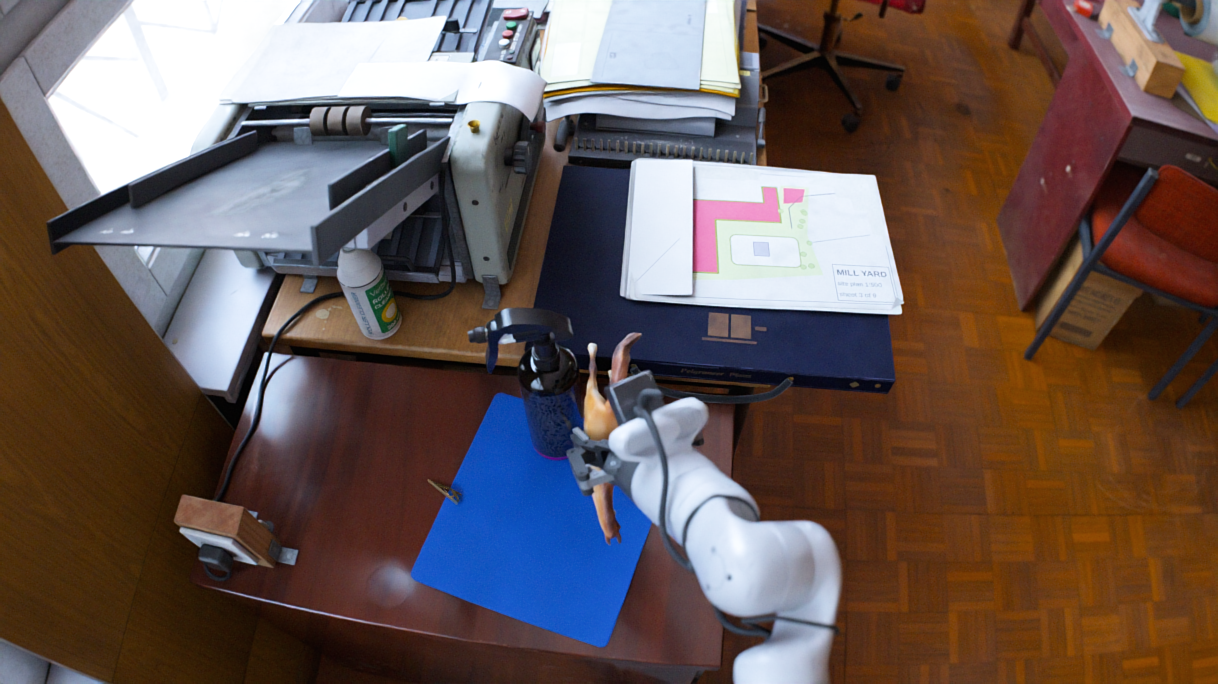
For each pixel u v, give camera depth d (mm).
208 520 842
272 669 1304
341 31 1109
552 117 1323
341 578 933
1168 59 1355
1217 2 1268
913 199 2272
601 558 949
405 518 984
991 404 1849
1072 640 1474
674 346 1053
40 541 693
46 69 730
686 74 1299
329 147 1009
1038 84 2685
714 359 1040
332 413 1075
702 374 1055
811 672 492
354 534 969
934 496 1710
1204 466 1703
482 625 902
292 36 1107
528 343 1058
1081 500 1678
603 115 1328
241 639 1190
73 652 732
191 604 1033
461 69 1022
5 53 664
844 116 2427
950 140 2446
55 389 728
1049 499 1687
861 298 1091
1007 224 2129
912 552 1633
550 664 1017
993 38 2869
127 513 877
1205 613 1460
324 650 1288
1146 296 2055
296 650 1418
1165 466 1714
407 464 1029
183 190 806
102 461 823
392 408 1080
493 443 1044
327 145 1022
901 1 2028
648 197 1202
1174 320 1999
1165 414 1807
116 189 741
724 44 1363
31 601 665
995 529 1652
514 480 1012
